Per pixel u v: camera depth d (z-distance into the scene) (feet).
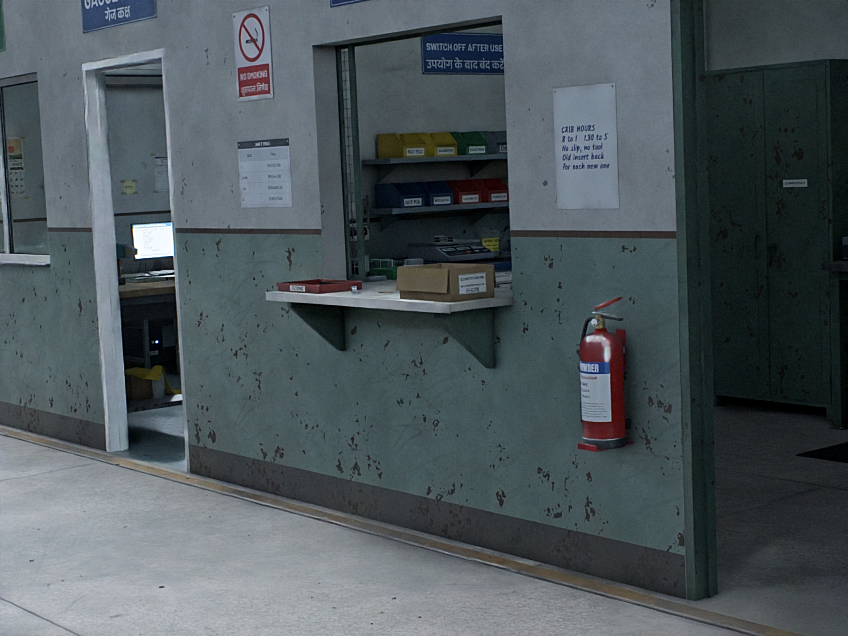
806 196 26.736
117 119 37.772
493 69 26.572
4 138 29.492
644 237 16.320
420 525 19.932
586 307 17.117
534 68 17.392
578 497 17.526
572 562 17.714
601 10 16.482
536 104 17.425
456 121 26.110
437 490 19.576
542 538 18.082
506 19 17.678
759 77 27.265
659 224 16.133
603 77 16.558
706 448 16.199
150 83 37.817
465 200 25.355
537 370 17.859
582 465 17.421
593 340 16.366
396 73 25.228
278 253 21.938
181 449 26.777
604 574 17.315
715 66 30.078
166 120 24.100
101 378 26.774
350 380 20.847
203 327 23.818
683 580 16.368
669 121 15.880
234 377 23.235
